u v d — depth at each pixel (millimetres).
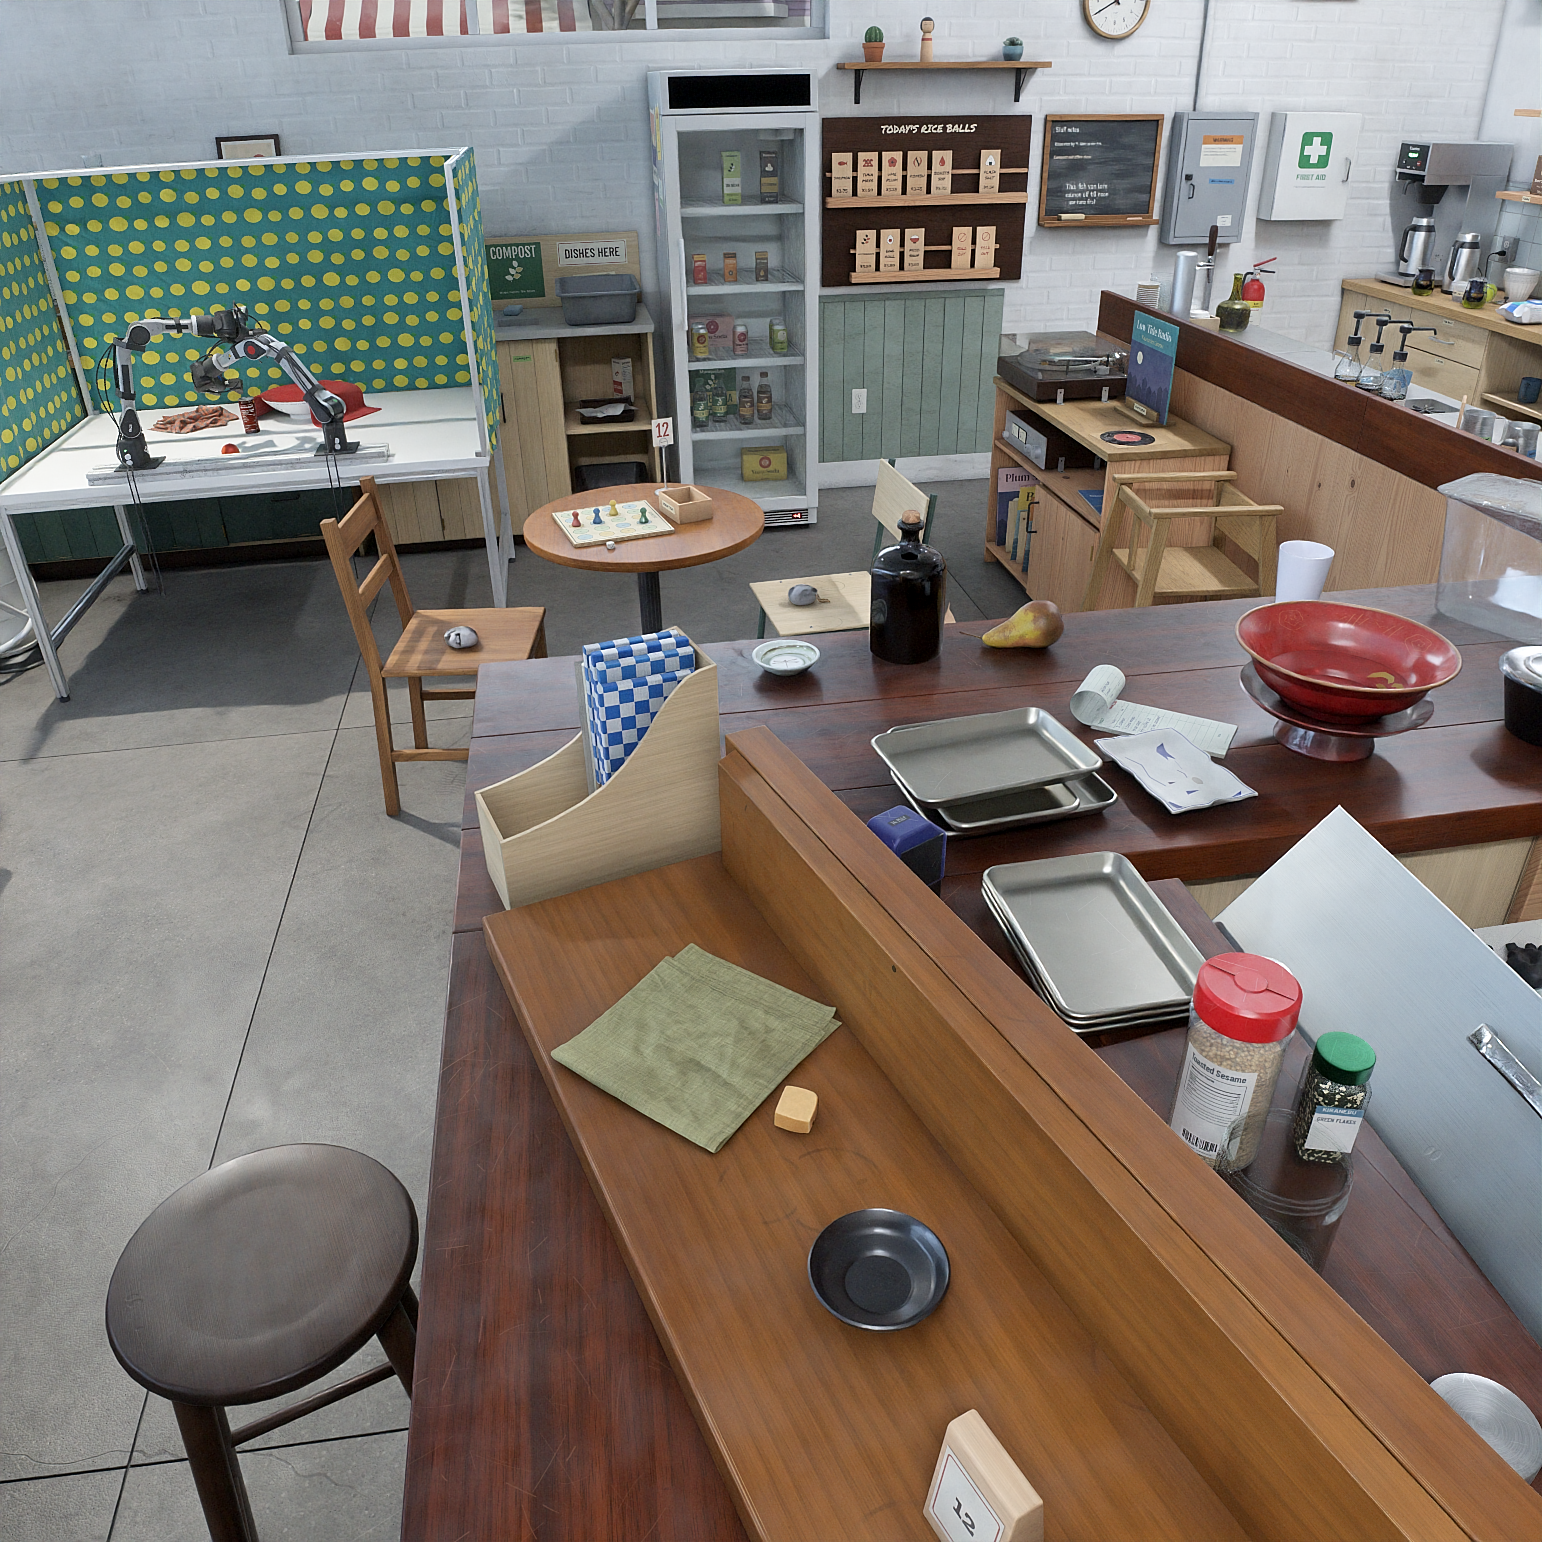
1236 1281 645
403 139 4834
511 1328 820
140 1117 2388
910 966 895
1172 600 3995
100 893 3060
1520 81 5239
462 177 3613
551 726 1579
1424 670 1447
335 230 4377
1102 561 3706
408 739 3748
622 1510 711
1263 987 837
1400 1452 558
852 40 4929
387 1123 2373
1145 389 4020
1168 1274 667
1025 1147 785
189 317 4437
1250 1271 650
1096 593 3771
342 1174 1315
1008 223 5392
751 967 1090
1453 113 5472
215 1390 1090
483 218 5034
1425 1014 1022
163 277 4357
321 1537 1678
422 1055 2539
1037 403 4242
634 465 5615
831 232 5287
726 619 4513
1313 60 5258
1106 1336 745
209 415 4323
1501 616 1843
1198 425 3962
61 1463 1766
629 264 5205
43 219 4190
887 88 5043
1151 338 3938
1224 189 5388
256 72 4623
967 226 5369
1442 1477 546
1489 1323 780
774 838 1075
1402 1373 593
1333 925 1140
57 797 3479
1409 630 1494
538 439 4994
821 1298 765
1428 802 1381
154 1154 2304
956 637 1801
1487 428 3065
